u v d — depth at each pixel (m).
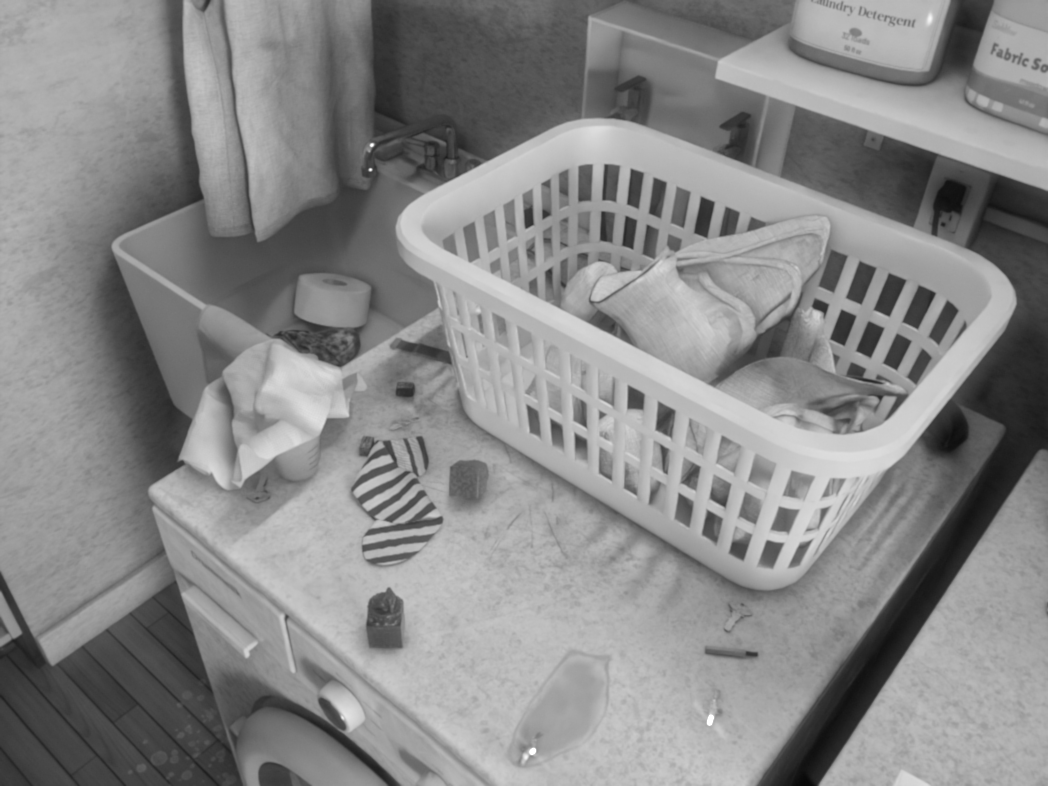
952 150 0.949
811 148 1.381
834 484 0.919
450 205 1.071
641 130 1.192
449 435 1.157
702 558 1.005
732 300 1.145
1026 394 1.351
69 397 1.788
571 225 1.252
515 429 1.103
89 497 1.928
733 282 1.160
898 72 1.023
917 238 1.022
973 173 1.208
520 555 1.023
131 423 1.927
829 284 1.471
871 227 1.048
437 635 0.946
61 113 1.539
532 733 0.870
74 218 1.637
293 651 1.016
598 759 0.854
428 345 1.284
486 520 1.058
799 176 1.415
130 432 1.935
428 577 0.998
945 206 1.206
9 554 1.840
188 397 1.786
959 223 1.251
